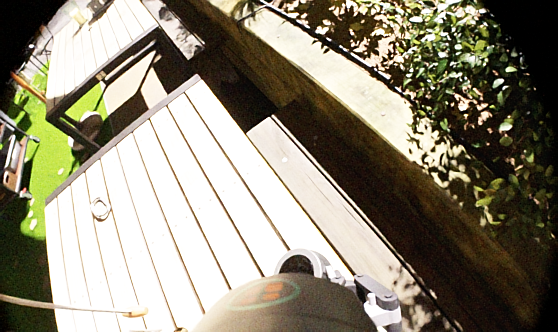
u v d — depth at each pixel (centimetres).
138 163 86.5
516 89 46.3
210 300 60.5
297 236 60.2
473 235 65.3
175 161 81.3
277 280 8.4
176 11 191.6
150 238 72.7
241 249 63.1
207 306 60.1
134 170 85.7
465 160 63.8
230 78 196.5
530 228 51.5
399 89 79.4
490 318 64.8
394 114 75.1
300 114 111.9
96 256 76.6
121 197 82.8
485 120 66.9
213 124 82.6
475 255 69.7
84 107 267.2
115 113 238.9
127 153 90.5
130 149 90.8
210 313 7.7
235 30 141.5
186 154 81.0
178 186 77.1
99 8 172.5
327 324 5.5
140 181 82.8
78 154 233.3
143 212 77.2
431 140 68.7
